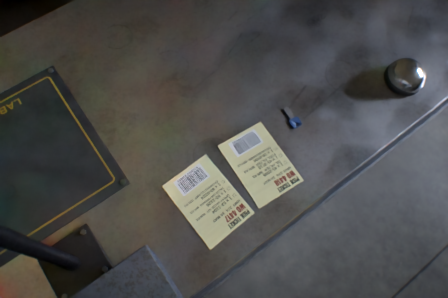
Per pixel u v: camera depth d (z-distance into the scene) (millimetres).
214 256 675
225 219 700
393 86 818
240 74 830
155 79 815
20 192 703
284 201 720
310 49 864
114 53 837
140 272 555
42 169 722
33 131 752
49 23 863
